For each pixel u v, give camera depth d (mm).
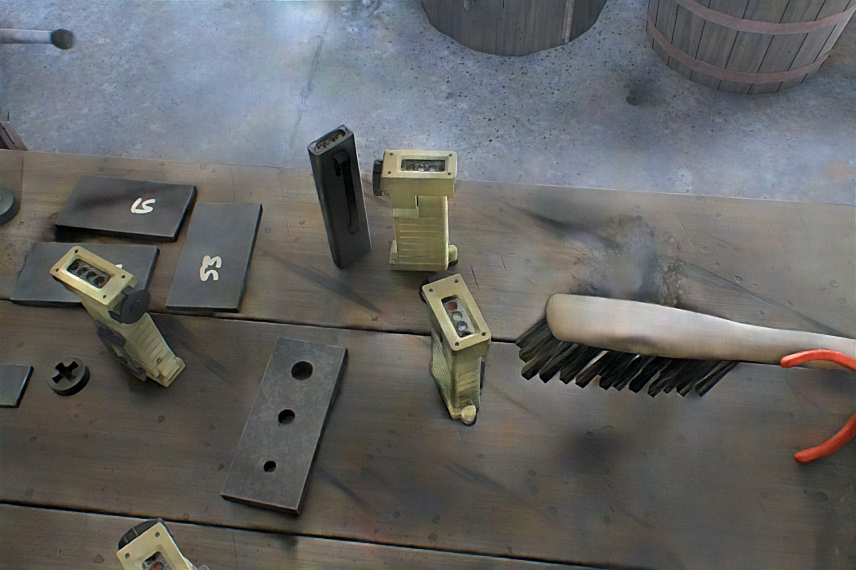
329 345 625
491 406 604
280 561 544
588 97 2040
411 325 646
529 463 578
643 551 540
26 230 715
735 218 697
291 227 707
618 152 1930
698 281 661
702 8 1871
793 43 1880
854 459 572
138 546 433
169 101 2082
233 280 667
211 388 620
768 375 611
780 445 579
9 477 585
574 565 543
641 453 579
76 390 619
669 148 1932
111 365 635
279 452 576
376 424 599
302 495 561
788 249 676
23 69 2172
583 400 604
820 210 698
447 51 2157
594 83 2068
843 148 1914
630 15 2216
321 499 568
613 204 710
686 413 596
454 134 1982
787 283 657
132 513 567
